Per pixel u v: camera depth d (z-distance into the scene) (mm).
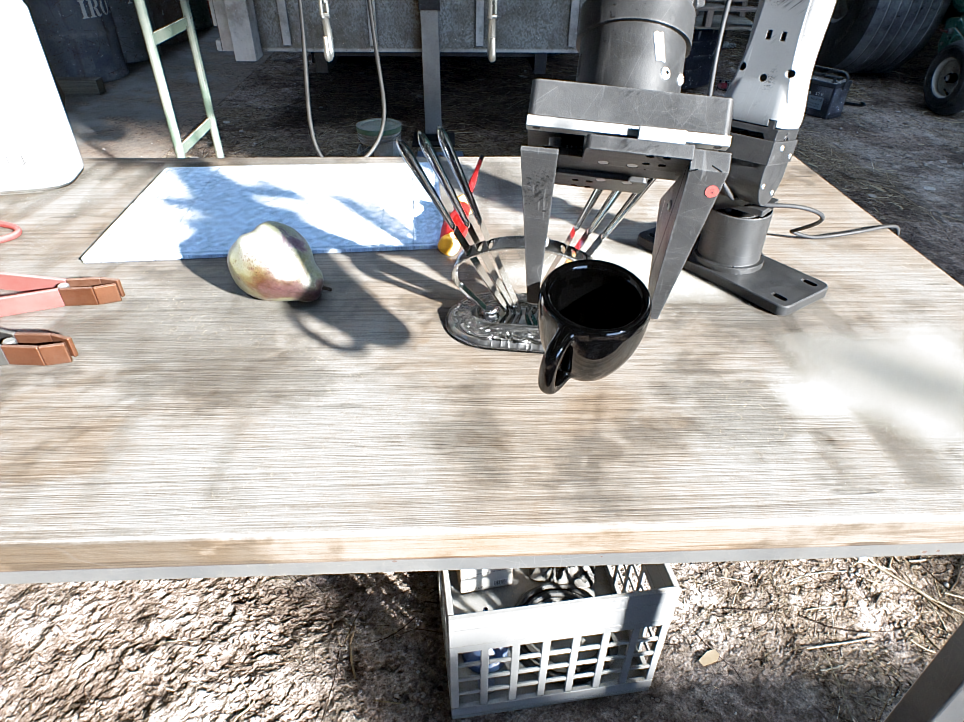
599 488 419
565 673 1079
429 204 782
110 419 467
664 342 556
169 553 389
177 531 387
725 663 1109
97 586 1216
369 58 5030
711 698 1061
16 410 474
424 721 1026
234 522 393
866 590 1229
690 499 412
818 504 410
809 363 534
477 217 518
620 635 1136
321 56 3193
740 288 615
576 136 343
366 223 735
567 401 490
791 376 519
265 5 3050
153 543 383
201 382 503
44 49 3953
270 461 435
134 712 1031
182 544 384
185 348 540
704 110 314
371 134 2888
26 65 739
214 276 640
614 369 375
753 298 606
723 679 1086
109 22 4265
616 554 466
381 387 501
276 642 1130
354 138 3414
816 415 481
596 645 965
